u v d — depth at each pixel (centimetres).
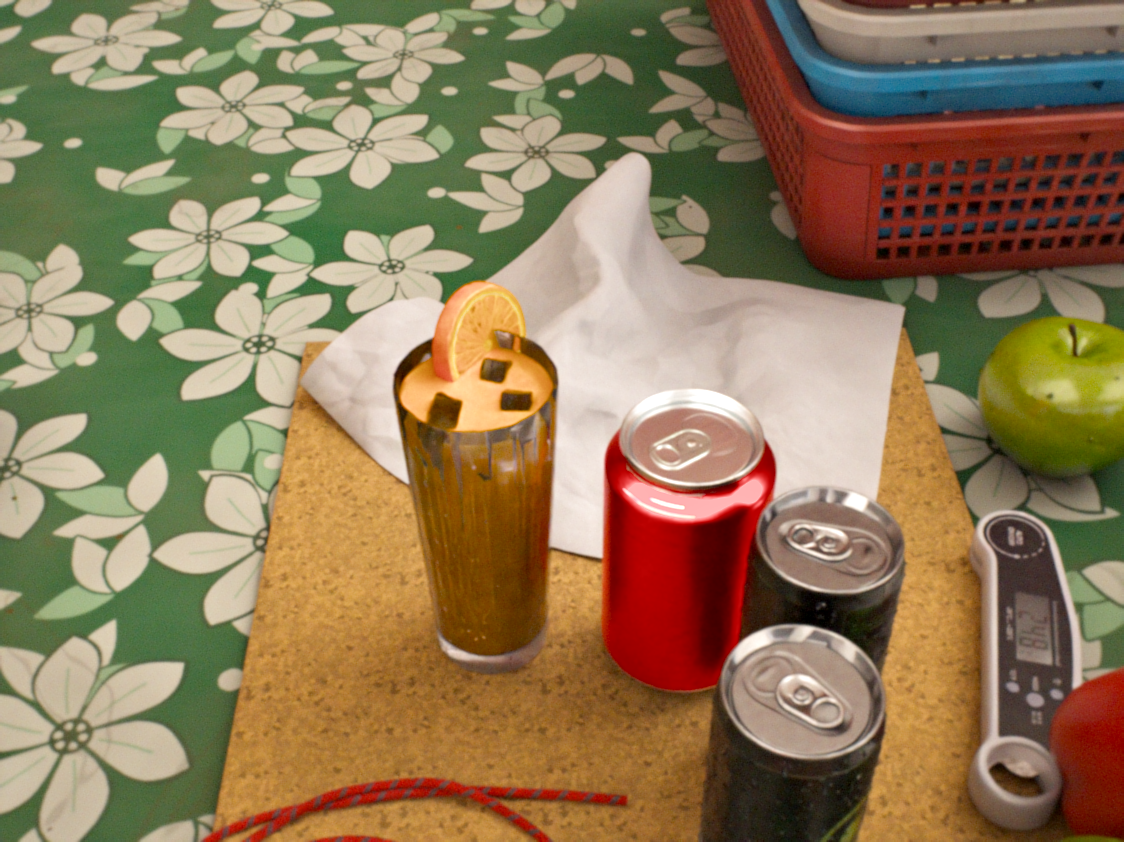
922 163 74.2
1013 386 64.5
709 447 51.5
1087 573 63.0
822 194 76.6
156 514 66.8
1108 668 58.9
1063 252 79.8
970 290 79.5
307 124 95.3
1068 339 65.6
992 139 73.3
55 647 60.6
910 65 69.7
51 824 53.9
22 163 91.9
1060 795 51.8
